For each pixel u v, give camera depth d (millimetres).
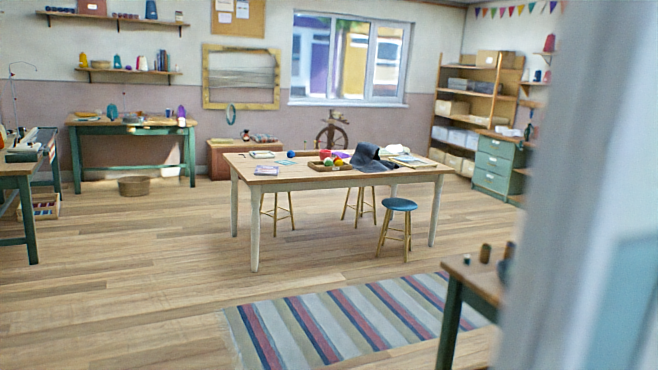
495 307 1736
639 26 596
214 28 5325
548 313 748
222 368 2293
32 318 2593
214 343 2482
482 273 1855
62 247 3494
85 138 5096
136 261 3352
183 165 5395
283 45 5735
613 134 636
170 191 5008
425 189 5781
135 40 5025
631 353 852
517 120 5977
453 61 6899
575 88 667
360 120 6515
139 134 4801
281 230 4125
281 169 3365
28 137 3698
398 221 4563
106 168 5048
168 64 5045
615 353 826
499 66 5646
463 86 6434
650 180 714
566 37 688
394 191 4473
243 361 2352
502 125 5986
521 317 786
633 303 802
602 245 685
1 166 3022
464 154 6862
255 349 2448
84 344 2403
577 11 669
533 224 765
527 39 5755
